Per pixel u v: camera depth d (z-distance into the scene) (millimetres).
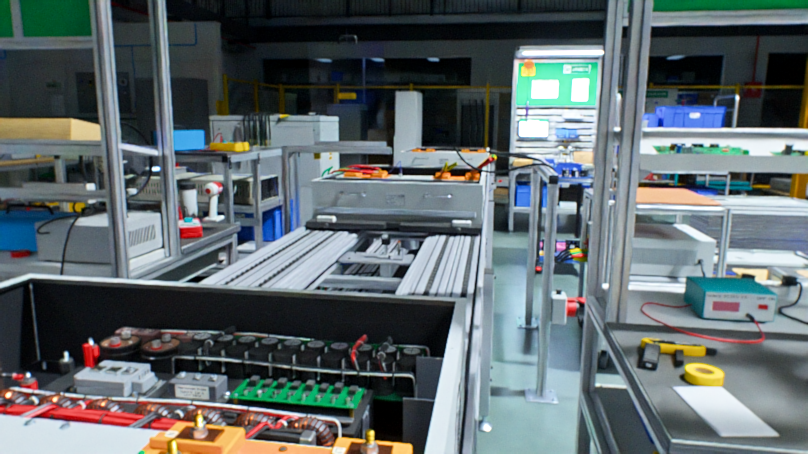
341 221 2660
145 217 1989
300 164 5010
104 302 1044
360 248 5586
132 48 8684
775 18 1469
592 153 6575
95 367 820
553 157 6645
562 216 7594
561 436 2268
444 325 949
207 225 2569
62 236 1859
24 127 1867
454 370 665
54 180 9272
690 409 951
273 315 995
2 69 9026
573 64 6672
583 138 6793
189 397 784
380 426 861
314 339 991
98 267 1827
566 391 2649
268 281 1815
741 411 942
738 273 3602
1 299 999
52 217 2003
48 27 1713
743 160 1256
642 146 1421
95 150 1756
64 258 1827
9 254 1992
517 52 6124
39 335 1079
